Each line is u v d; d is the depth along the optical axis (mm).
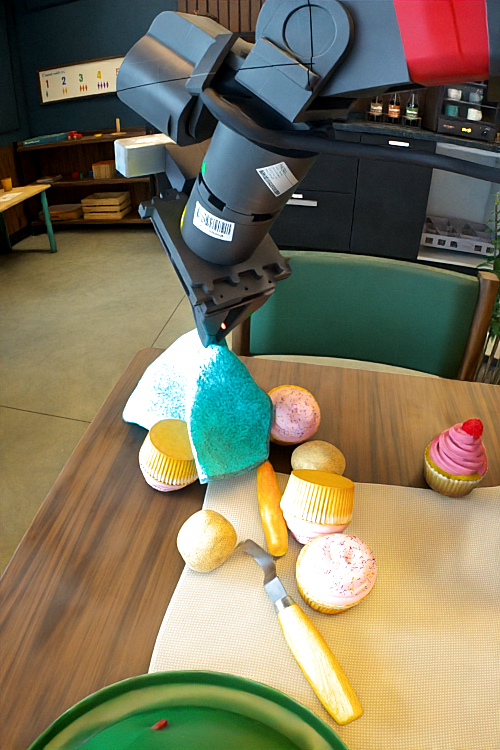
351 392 513
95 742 186
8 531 1140
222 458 378
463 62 127
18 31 2462
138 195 3262
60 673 254
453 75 135
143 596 312
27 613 290
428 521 364
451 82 161
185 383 464
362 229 2474
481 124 2045
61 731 215
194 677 251
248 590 318
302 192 2405
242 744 189
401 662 263
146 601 308
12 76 2602
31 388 1686
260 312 634
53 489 394
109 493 394
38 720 223
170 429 388
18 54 2578
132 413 455
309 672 249
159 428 385
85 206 3133
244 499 391
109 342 1957
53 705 234
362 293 606
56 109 2870
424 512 372
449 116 2066
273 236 2615
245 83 164
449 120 2081
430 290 574
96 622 291
